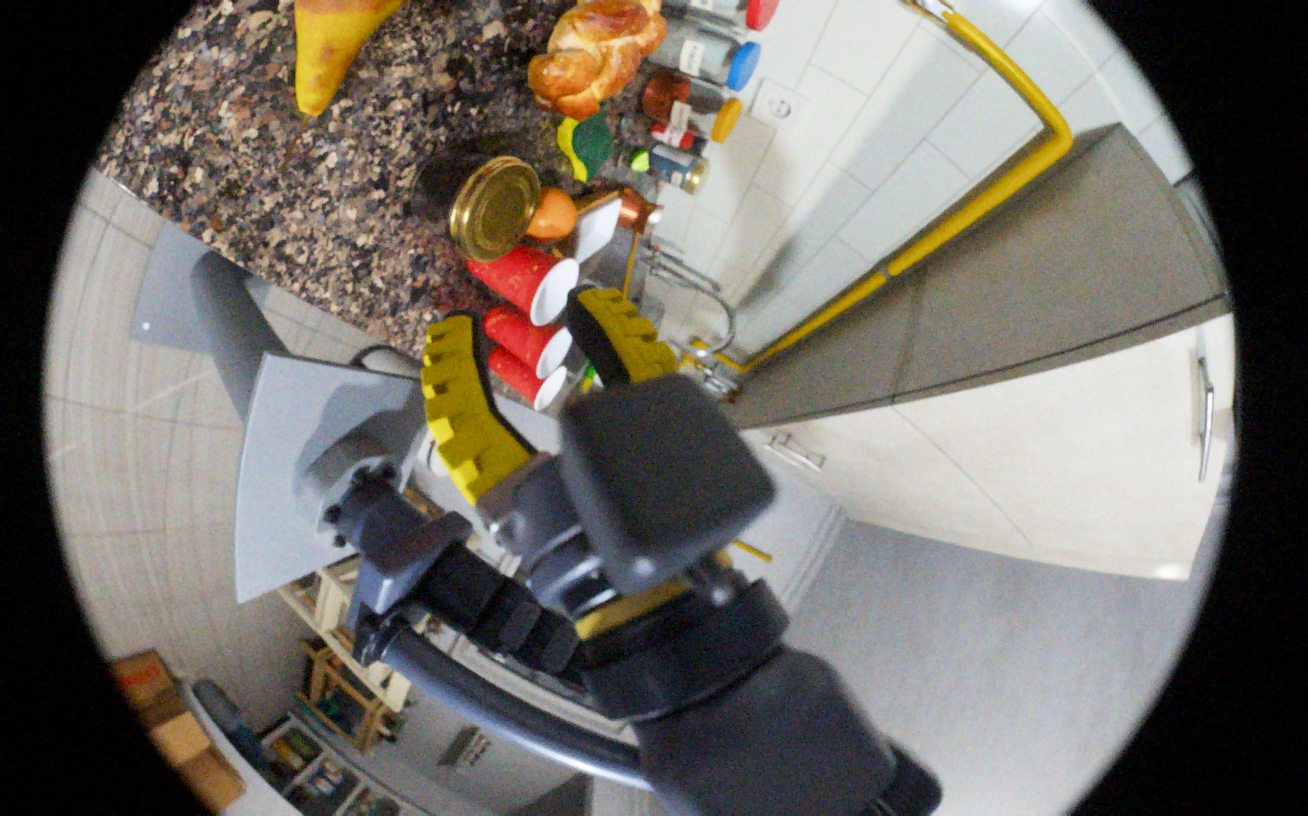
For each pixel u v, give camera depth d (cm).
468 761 133.7
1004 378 22.8
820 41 24.1
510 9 13.3
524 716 21.4
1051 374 16.6
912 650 81.3
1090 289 11.5
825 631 134.0
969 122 20.3
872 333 58.5
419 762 135.9
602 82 23.4
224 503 57.7
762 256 77.1
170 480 31.7
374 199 17.5
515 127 25.2
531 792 141.0
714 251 86.1
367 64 9.0
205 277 28.7
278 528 22.7
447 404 8.3
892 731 60.0
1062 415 17.7
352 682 146.0
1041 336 18.3
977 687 44.6
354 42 5.9
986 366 26.1
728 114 36.5
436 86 14.8
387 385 35.4
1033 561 53.5
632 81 34.3
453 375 9.0
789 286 81.3
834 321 82.2
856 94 28.9
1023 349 20.7
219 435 53.3
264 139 6.7
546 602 6.4
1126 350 7.2
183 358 33.7
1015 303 23.0
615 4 15.3
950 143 25.4
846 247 58.1
